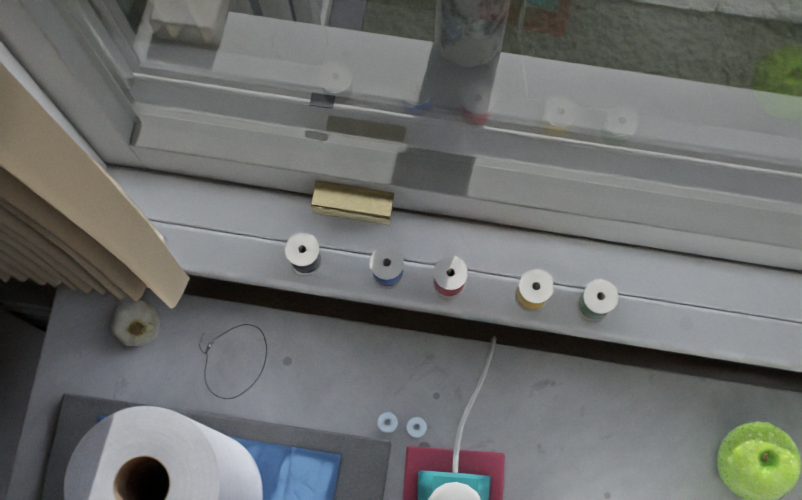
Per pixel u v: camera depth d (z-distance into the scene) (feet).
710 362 4.317
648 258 3.473
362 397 3.690
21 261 2.994
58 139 2.141
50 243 2.788
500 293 3.445
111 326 3.651
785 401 3.686
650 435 3.659
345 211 3.350
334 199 3.357
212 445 2.875
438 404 3.685
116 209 2.569
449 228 3.497
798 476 3.450
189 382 3.703
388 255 3.327
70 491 2.830
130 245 2.746
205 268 3.467
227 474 2.951
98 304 3.769
